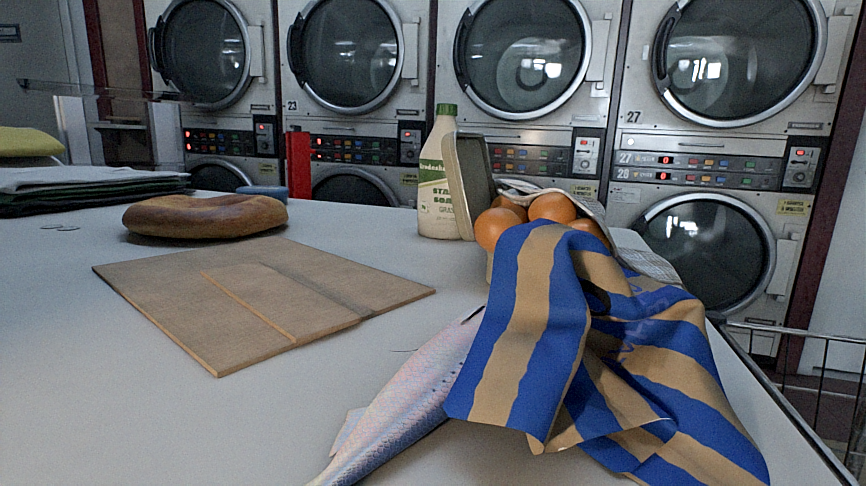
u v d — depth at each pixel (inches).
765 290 74.00
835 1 64.47
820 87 67.03
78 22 100.73
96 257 19.27
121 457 7.95
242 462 7.96
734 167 72.42
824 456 17.03
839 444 59.07
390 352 12.16
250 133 94.51
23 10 103.54
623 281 9.66
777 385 29.19
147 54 96.63
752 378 11.66
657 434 8.82
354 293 15.98
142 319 13.49
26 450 8.02
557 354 8.46
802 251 72.77
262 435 8.68
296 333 12.35
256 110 92.97
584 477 7.98
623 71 74.28
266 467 7.87
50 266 17.85
